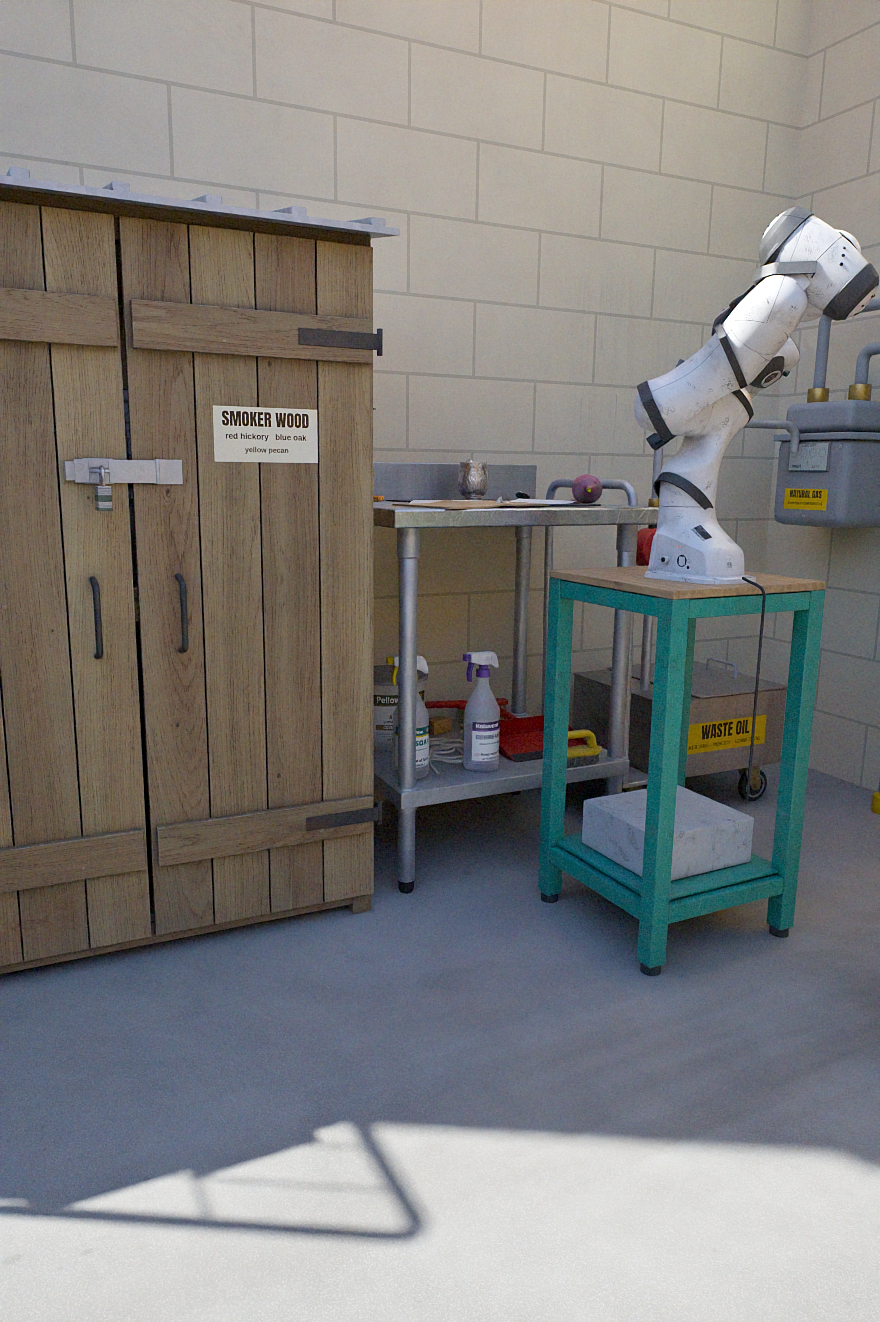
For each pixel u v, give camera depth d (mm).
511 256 2613
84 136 2109
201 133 2212
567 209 2661
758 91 2866
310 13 2268
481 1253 1170
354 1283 1125
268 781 1894
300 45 2271
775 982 1803
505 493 2681
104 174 2140
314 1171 1303
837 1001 1741
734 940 1964
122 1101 1442
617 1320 1080
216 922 1901
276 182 2305
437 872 2280
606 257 2744
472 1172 1305
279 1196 1257
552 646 2012
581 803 2770
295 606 1849
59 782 1716
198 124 2206
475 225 2550
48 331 1558
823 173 2900
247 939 1943
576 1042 1605
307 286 1744
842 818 2674
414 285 2507
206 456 1722
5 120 2038
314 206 2355
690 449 1865
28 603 1637
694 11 2720
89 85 2095
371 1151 1342
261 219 1675
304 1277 1132
